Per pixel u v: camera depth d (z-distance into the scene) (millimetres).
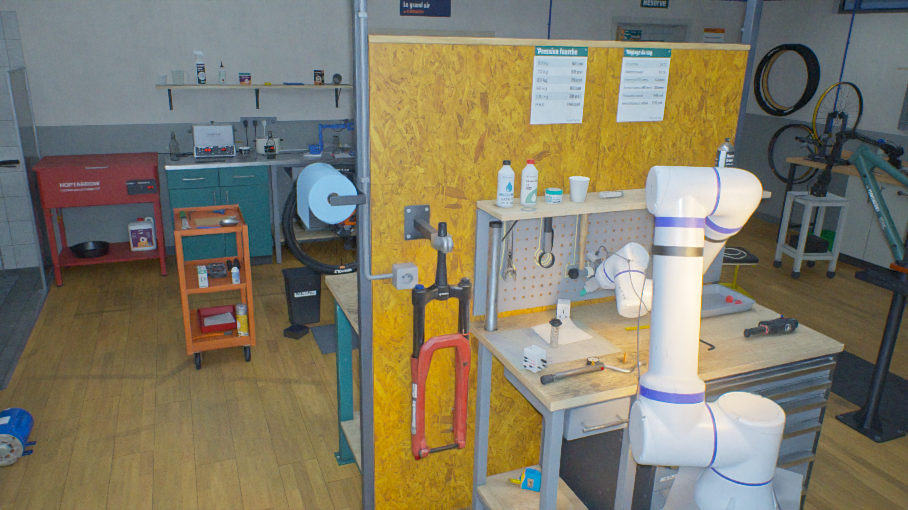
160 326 4453
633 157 2511
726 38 7474
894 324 3275
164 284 5186
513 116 2269
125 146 5489
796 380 2324
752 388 2246
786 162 7166
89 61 5213
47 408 3465
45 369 3857
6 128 5130
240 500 2823
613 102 2405
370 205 2182
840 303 5155
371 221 2188
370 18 5930
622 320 2498
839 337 4553
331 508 2789
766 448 1593
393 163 2156
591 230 2516
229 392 3663
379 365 2361
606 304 2645
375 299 2277
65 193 4899
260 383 3765
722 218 1657
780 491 1779
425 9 6089
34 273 5346
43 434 3244
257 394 3650
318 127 6042
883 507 2882
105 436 3240
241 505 2793
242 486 2910
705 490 1699
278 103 5847
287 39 5718
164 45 5377
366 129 2093
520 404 2662
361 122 2071
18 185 5274
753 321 2519
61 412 3432
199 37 5456
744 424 1586
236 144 5816
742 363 2186
